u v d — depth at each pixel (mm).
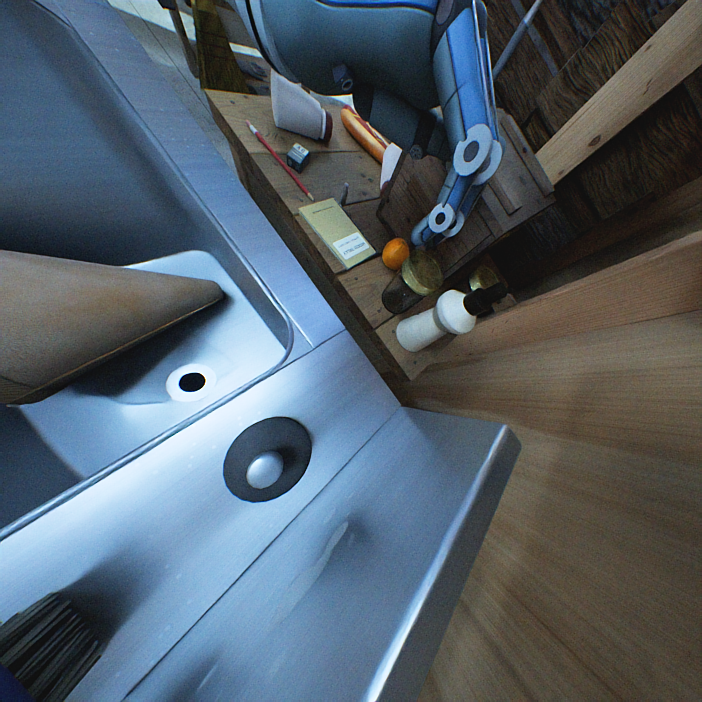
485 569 129
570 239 459
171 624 110
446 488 90
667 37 254
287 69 164
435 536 75
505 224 243
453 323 214
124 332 272
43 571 97
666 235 383
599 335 255
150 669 104
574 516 125
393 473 122
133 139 229
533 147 427
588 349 245
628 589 92
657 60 265
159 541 116
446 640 113
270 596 99
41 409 282
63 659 88
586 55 317
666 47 257
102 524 108
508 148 319
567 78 340
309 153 337
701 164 304
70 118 205
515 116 512
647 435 137
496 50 472
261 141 296
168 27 1129
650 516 107
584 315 266
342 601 76
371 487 124
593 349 240
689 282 192
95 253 316
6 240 249
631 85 287
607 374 198
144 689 97
